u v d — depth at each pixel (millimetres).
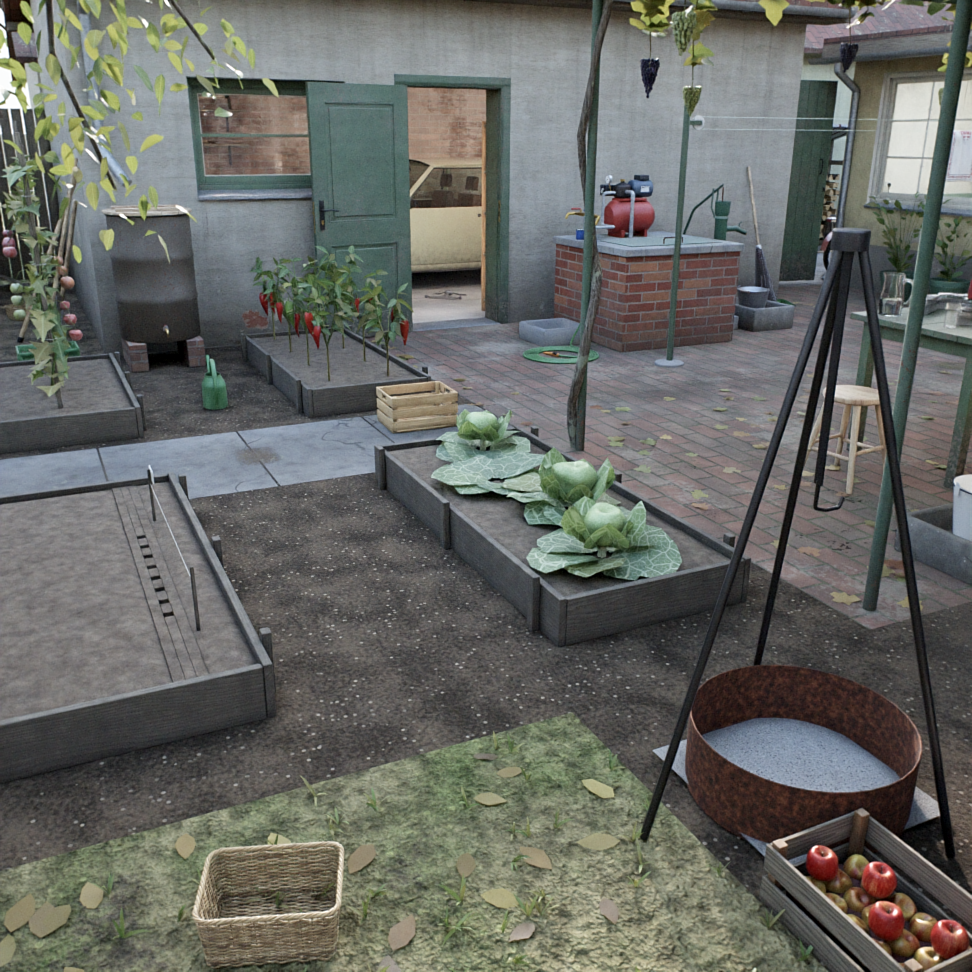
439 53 7716
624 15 8302
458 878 2214
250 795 2487
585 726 2786
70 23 6567
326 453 5150
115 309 7266
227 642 2924
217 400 5905
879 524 3363
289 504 4439
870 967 1859
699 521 4274
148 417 5779
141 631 2986
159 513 3914
